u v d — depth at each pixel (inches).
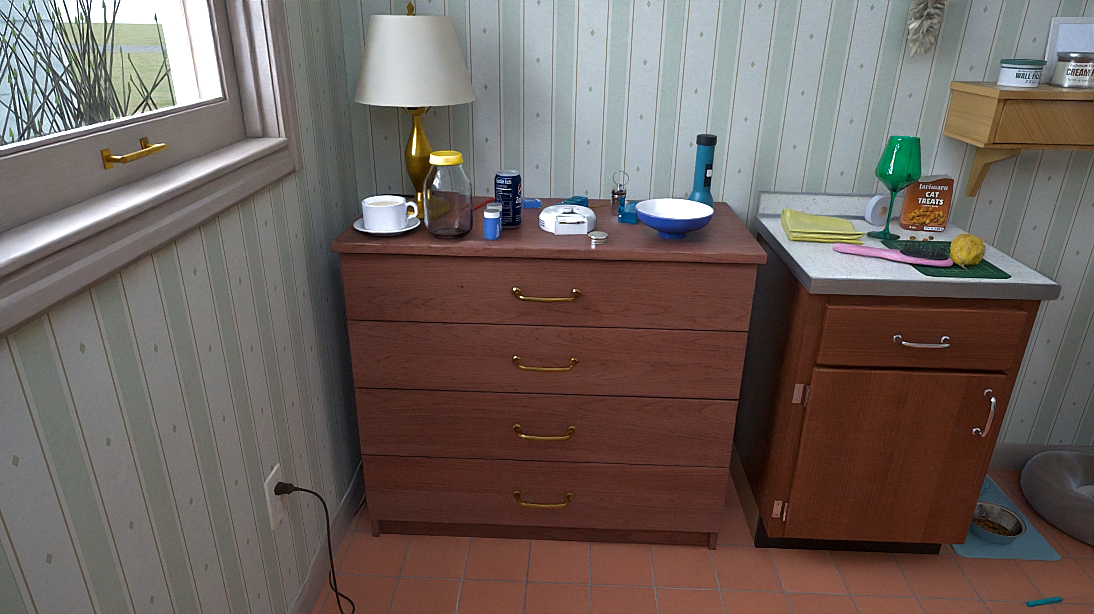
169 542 39.44
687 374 60.55
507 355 60.49
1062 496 71.56
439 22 57.07
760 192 69.74
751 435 71.97
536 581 64.86
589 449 63.98
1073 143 60.30
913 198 65.48
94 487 33.00
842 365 57.86
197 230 41.46
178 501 40.25
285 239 54.33
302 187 57.46
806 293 56.57
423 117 69.12
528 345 60.03
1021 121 59.75
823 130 68.15
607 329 59.15
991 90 59.43
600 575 65.68
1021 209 70.45
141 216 35.34
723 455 63.68
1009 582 65.64
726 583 64.99
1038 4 63.10
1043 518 74.12
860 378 57.39
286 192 54.27
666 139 69.06
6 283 26.94
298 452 58.24
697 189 65.09
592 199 70.84
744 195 70.96
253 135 52.24
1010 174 69.13
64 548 31.12
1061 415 79.52
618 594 63.57
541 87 67.57
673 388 61.15
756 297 71.57
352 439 72.99
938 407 58.17
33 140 32.38
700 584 64.83
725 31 64.98
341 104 66.53
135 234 34.77
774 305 65.25
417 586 64.09
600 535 69.43
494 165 70.73
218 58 48.61
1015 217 70.80
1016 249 72.10
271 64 50.83
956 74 65.69
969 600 63.53
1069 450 80.82
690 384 60.93
